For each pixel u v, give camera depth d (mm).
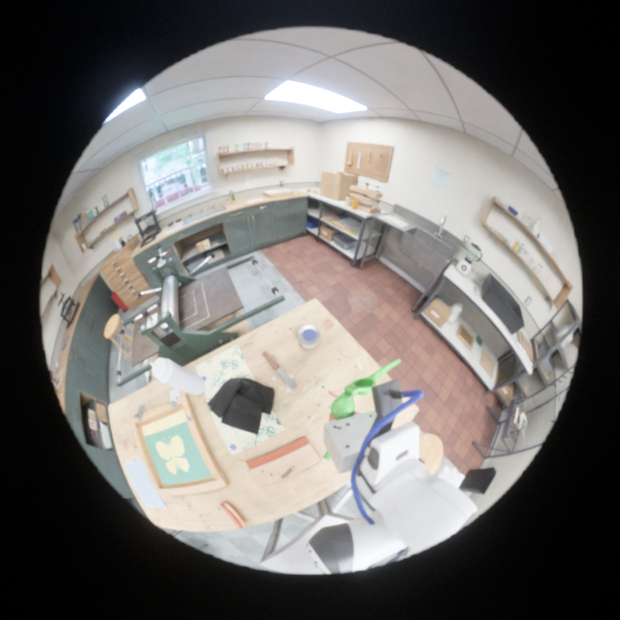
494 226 838
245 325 869
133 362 449
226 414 431
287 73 338
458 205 1136
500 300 778
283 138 1854
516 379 556
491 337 1239
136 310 1602
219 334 710
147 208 1287
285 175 2455
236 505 184
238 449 353
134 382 929
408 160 1324
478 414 845
